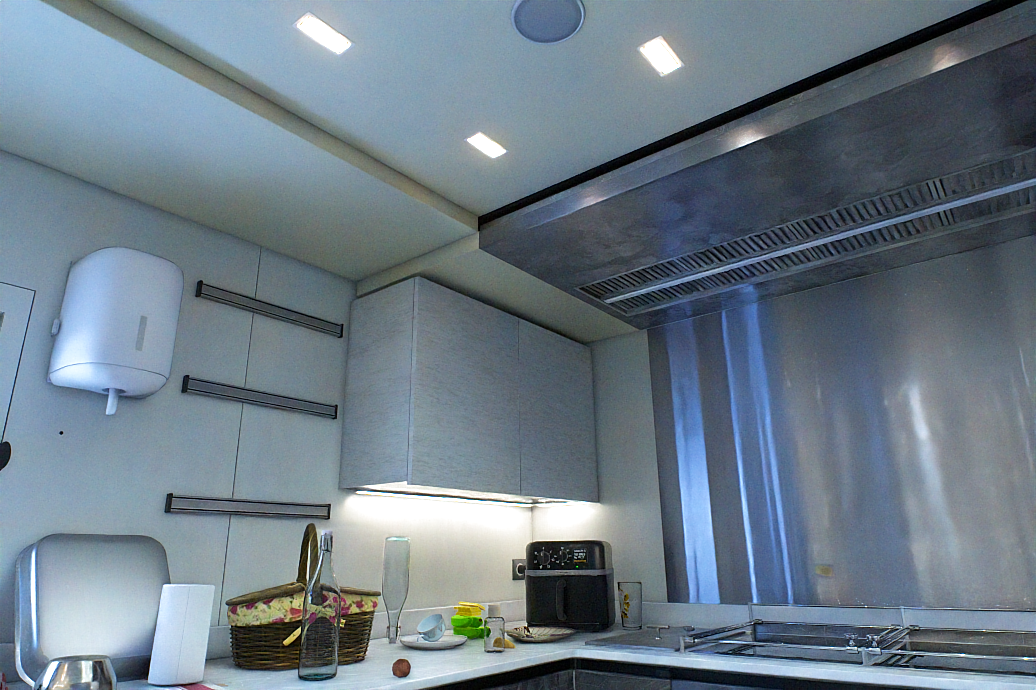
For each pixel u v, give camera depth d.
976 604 1.848
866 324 2.210
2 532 1.438
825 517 2.153
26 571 1.393
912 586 1.956
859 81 1.381
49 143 1.562
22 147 1.575
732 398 2.448
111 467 1.639
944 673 1.366
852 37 1.339
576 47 1.362
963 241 2.003
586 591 2.259
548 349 2.640
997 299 1.987
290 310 2.126
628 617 2.293
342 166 1.679
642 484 2.604
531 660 1.710
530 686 1.696
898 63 1.337
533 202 1.954
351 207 1.877
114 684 1.211
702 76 1.449
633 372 2.748
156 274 1.605
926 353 2.076
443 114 1.565
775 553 2.225
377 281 2.309
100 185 1.744
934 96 1.358
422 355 2.079
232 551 1.836
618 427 2.733
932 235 1.959
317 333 2.212
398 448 2.006
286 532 1.976
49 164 1.646
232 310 1.985
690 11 1.273
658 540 2.507
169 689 1.311
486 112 1.560
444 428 2.089
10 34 1.232
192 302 1.892
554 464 2.513
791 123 1.458
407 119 1.581
